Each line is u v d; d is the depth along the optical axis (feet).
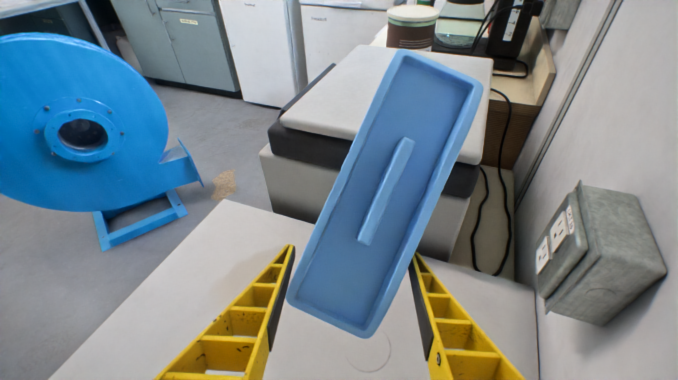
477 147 1.476
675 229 0.834
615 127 1.282
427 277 0.513
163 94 9.573
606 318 0.995
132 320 1.593
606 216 0.956
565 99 1.965
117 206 5.198
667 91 1.011
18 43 3.550
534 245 1.884
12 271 4.953
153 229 5.559
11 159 4.054
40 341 4.143
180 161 5.402
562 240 0.996
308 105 1.809
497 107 2.637
